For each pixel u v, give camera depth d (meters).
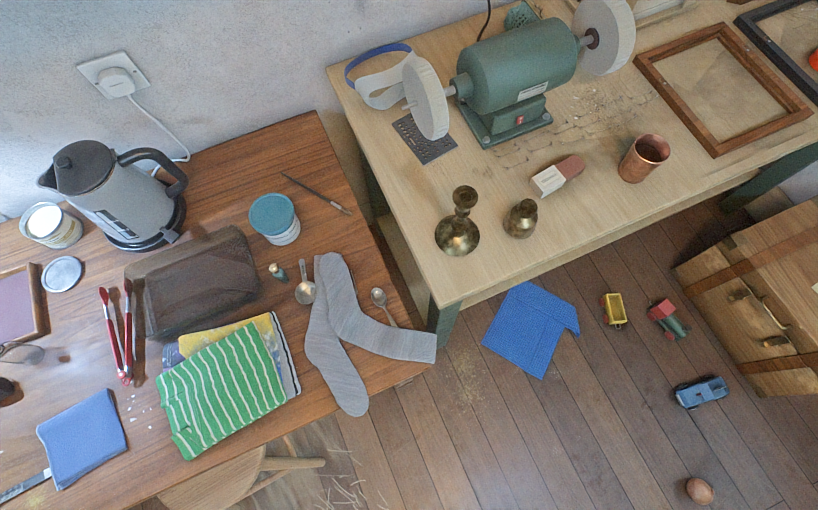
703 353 1.607
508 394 1.567
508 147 0.913
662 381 1.573
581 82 0.974
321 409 0.845
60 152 0.810
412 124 0.936
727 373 1.580
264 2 0.825
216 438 0.811
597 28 0.822
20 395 0.865
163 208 0.939
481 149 0.914
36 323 0.896
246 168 1.047
